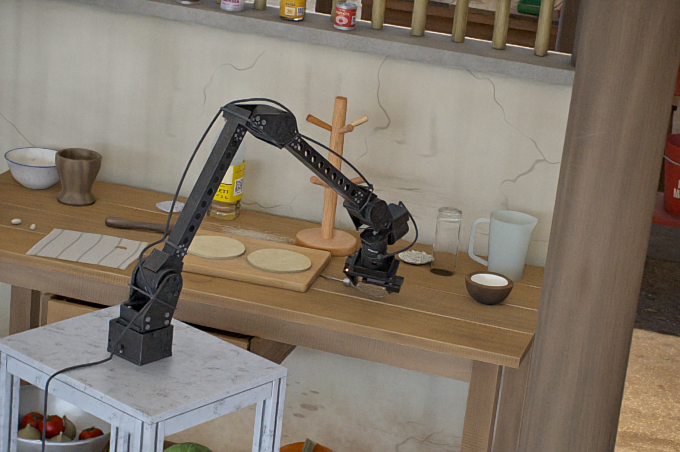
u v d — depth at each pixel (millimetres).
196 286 3960
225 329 4016
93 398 3320
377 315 3903
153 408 3258
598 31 1403
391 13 7523
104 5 4500
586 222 1445
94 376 3368
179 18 4448
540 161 4293
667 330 6398
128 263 4051
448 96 4316
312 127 4445
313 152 3656
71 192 4408
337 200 4479
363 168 4434
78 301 4208
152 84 4543
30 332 3541
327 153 4452
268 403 3499
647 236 1476
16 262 4052
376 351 3919
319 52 4384
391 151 4400
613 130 1415
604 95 1413
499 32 4322
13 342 3484
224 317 4008
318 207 4500
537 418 1512
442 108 4329
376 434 4629
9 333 4715
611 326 1473
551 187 4303
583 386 1482
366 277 3943
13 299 4681
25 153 4582
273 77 4439
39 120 4669
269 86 4449
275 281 3995
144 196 4544
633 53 1392
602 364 1483
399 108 4362
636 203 1440
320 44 4377
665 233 7513
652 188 1441
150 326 3433
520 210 4342
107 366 3419
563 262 1465
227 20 4412
